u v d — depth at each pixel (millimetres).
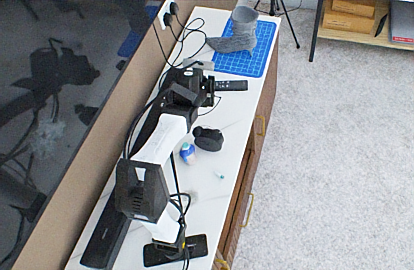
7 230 672
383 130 2126
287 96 2277
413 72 2380
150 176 690
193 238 1061
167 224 866
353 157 2027
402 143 2074
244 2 2696
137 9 997
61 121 770
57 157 778
